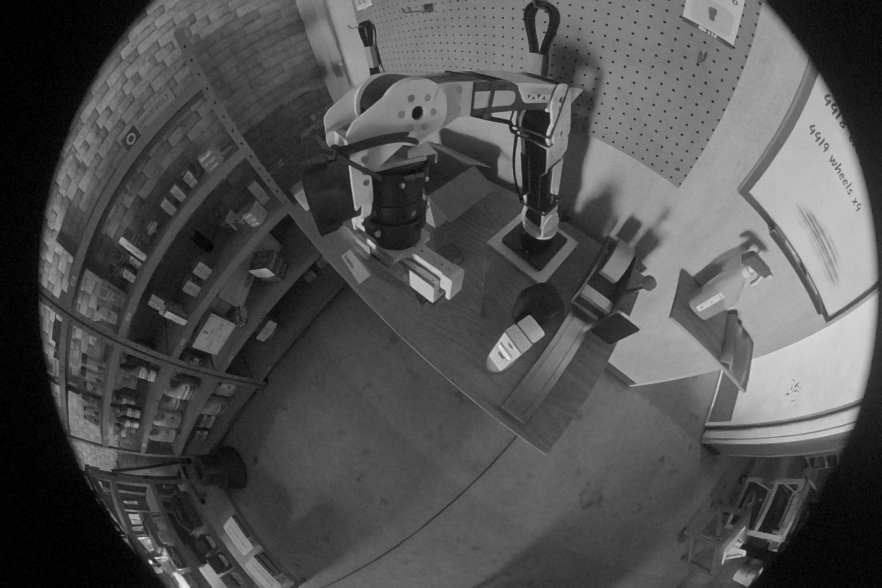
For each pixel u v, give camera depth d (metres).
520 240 0.646
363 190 0.165
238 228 0.857
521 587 0.640
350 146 0.127
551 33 0.257
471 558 0.813
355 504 1.012
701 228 0.381
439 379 1.373
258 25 0.370
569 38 0.258
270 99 0.764
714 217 0.332
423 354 0.563
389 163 0.179
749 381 0.713
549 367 0.512
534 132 0.281
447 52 0.443
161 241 0.434
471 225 0.723
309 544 0.800
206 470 0.699
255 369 1.327
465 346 0.564
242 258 0.859
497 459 1.133
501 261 0.659
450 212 0.619
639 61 0.210
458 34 0.376
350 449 1.191
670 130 0.271
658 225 0.489
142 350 0.417
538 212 0.476
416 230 0.242
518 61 0.372
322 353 1.487
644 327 0.799
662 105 0.246
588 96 0.346
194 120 0.468
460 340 0.572
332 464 1.139
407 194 0.207
